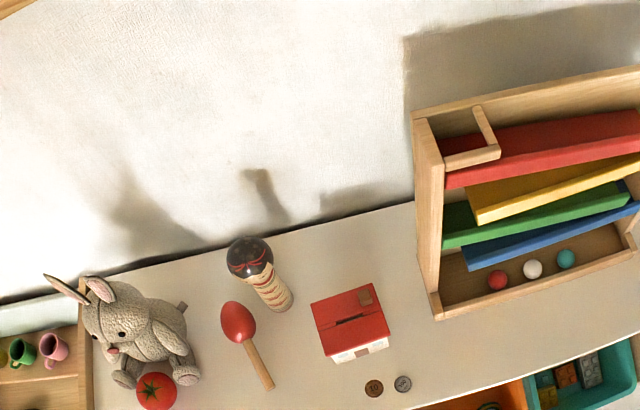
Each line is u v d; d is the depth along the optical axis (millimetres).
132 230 702
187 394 649
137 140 548
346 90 543
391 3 450
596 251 619
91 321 545
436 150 396
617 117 440
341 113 574
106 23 408
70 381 1121
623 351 743
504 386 829
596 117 442
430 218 461
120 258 764
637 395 783
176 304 722
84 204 628
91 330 550
